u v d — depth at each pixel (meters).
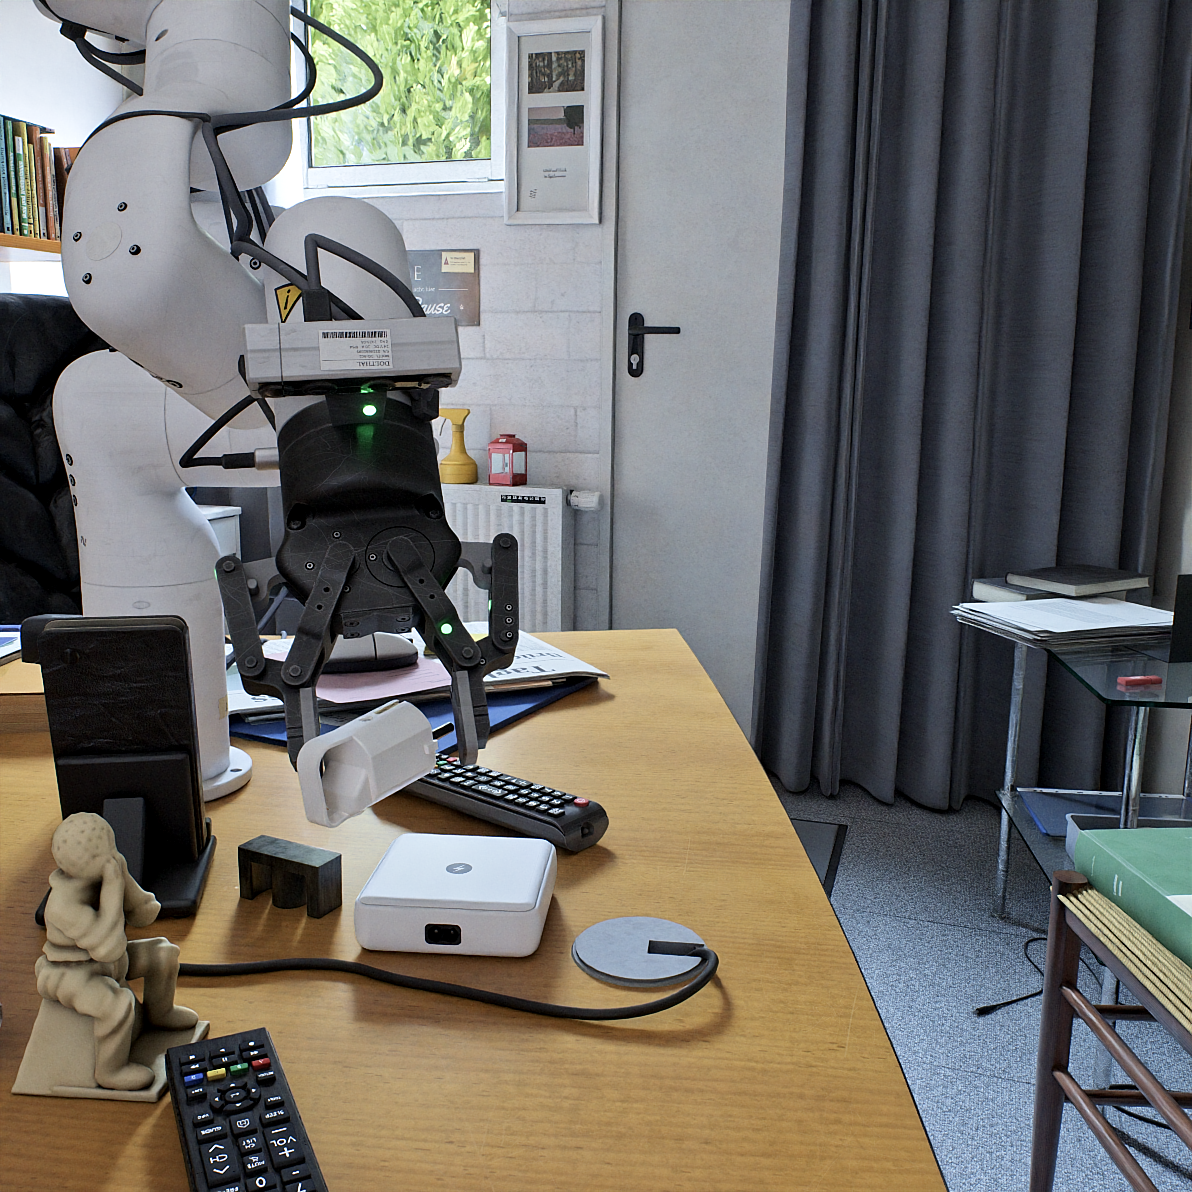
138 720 0.668
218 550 0.846
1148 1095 1.195
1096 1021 1.319
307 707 0.499
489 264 3.177
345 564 0.522
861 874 2.496
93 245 0.558
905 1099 0.500
